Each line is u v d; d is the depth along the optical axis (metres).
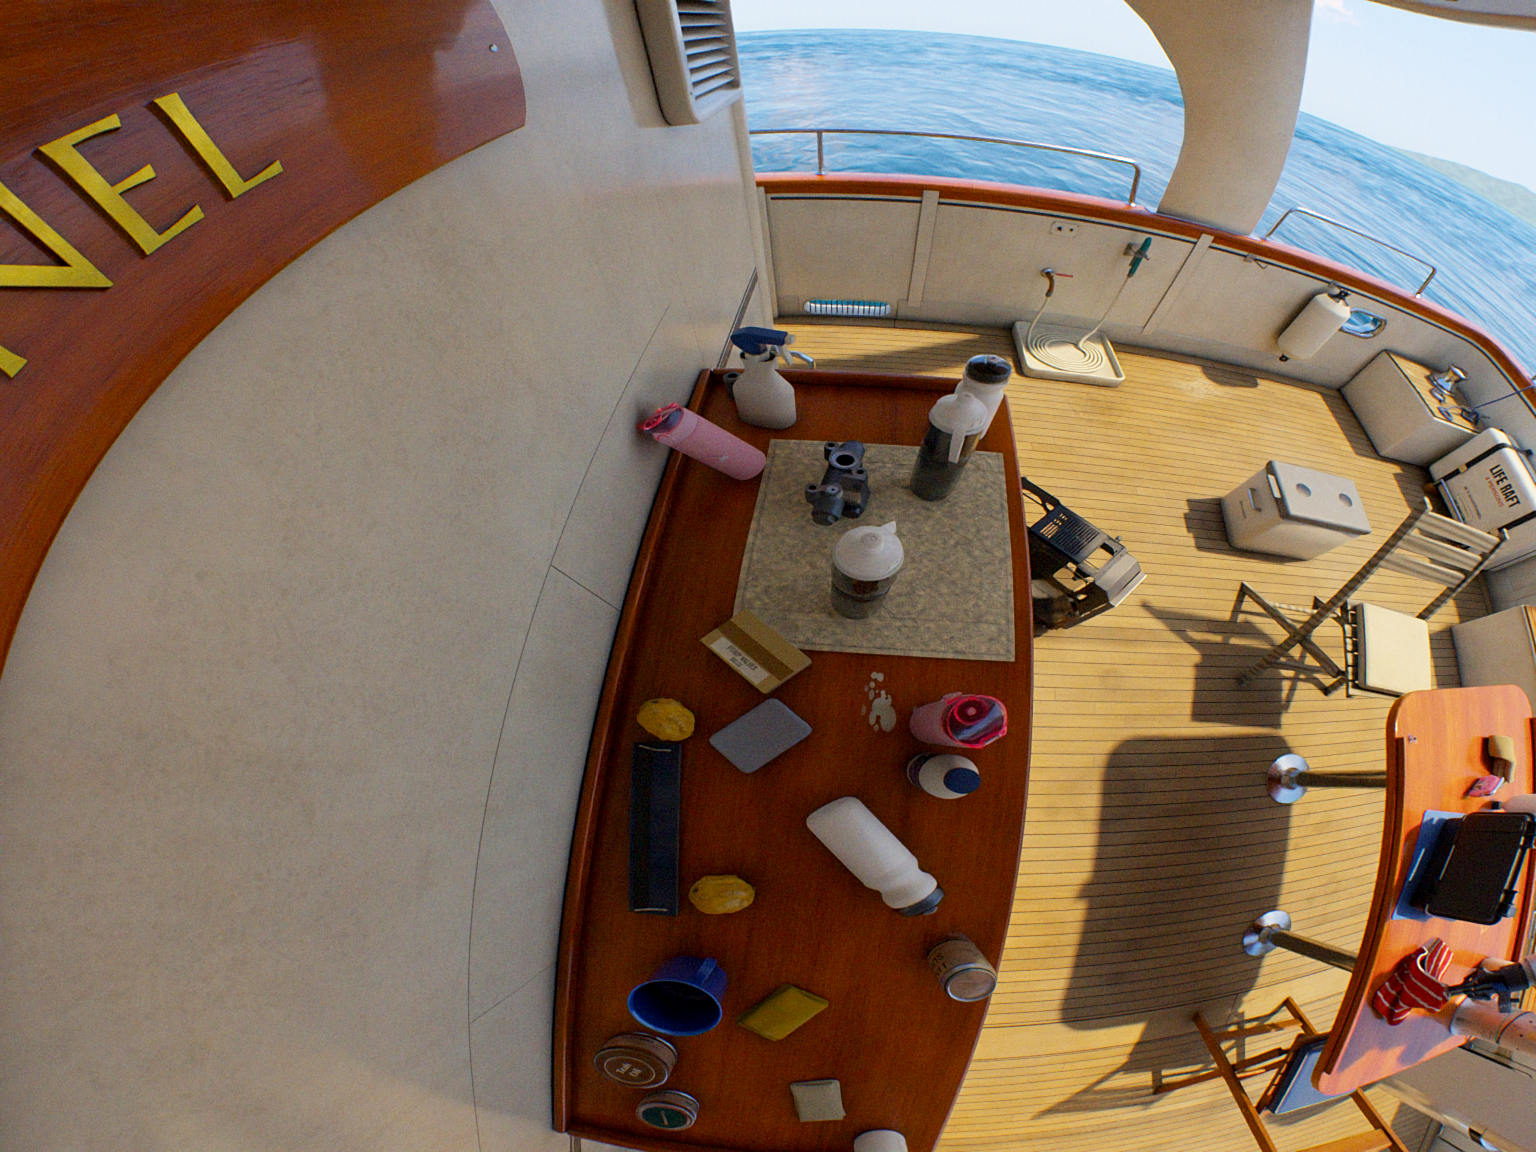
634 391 0.683
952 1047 0.453
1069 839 1.316
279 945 0.170
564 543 0.564
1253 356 2.072
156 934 0.102
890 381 0.929
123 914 0.091
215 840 0.161
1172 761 1.391
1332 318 1.503
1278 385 2.103
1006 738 0.663
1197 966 1.042
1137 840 1.289
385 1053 0.195
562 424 0.507
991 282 2.013
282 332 0.189
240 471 0.191
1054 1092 0.855
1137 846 1.280
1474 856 0.439
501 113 0.235
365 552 0.287
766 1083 0.436
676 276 0.738
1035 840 1.326
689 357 0.883
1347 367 1.910
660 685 0.723
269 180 0.123
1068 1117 0.776
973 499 0.826
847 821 0.561
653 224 0.591
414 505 0.326
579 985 0.522
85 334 0.085
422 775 0.339
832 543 0.804
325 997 0.179
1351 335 1.690
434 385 0.319
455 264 0.295
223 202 0.109
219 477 0.180
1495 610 1.440
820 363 2.207
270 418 0.201
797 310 2.345
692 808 0.644
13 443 0.072
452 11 0.124
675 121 0.519
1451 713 0.704
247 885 0.169
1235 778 1.337
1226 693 1.469
